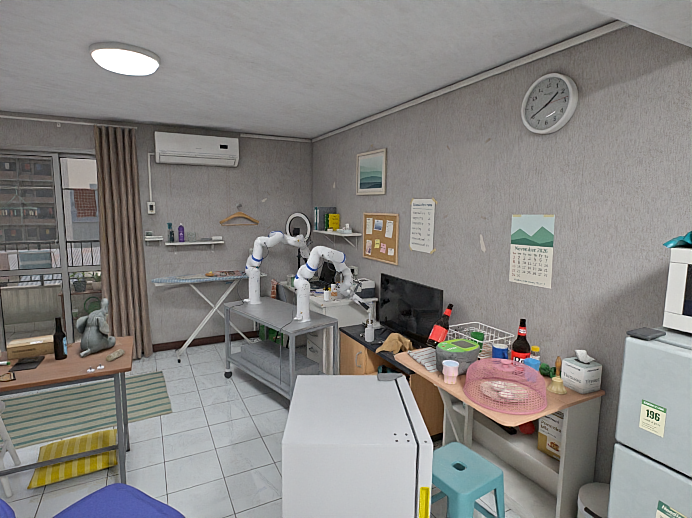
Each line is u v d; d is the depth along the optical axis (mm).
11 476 2258
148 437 2648
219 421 2851
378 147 3421
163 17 1700
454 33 1834
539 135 2041
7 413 2930
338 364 3397
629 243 1687
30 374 1904
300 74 2420
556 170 1967
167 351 4209
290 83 2599
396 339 2860
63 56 2156
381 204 3423
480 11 1626
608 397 1796
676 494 1073
